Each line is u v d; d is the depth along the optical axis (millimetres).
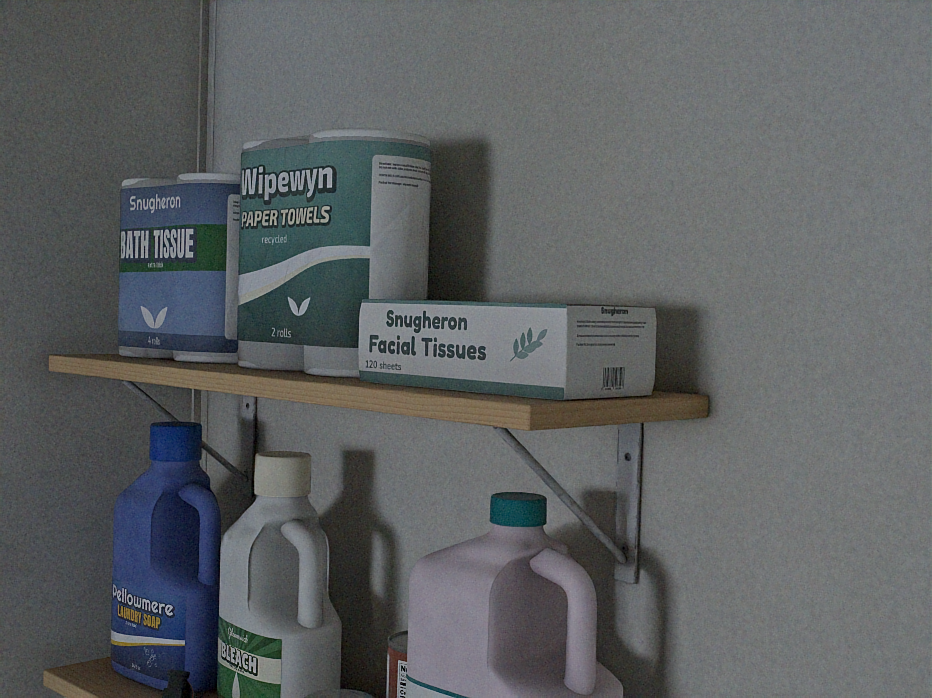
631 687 1081
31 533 1419
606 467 1100
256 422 1485
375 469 1328
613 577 1088
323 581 1275
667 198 1051
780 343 974
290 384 1065
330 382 1041
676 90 1044
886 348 911
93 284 1459
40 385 1419
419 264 1131
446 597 999
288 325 1157
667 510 1053
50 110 1412
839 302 937
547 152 1149
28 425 1411
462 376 973
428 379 1000
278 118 1451
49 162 1414
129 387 1374
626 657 1085
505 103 1187
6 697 1407
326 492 1389
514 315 935
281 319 1167
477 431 1216
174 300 1305
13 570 1406
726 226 1009
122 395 1492
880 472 914
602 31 1101
